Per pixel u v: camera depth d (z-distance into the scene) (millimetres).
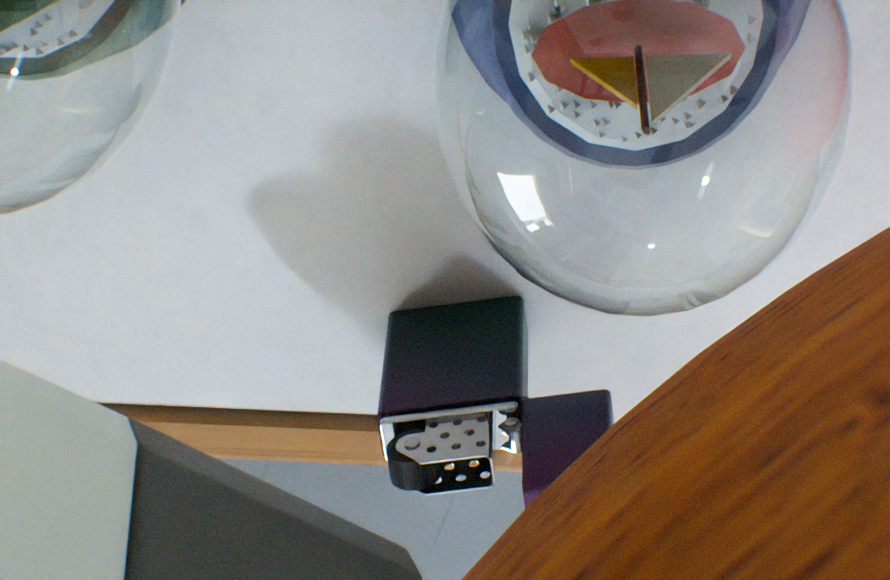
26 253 441
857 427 61
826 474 60
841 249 432
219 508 60
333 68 420
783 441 63
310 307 443
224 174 431
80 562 56
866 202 427
